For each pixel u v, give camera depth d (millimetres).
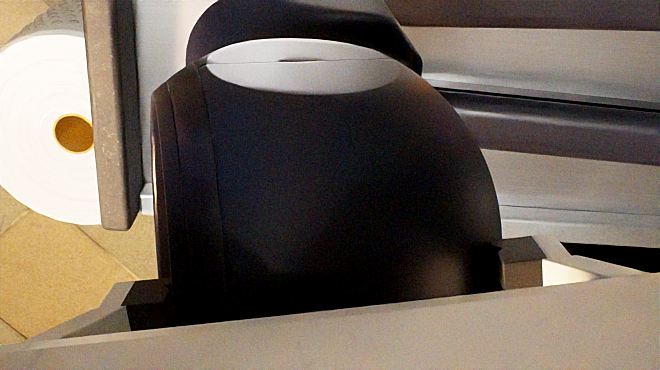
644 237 633
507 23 534
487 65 593
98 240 1706
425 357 114
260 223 153
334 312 133
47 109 1016
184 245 157
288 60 187
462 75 597
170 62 600
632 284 127
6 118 1022
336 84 172
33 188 1070
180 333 131
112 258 1728
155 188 229
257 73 177
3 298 1789
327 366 115
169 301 174
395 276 157
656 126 566
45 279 1760
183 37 590
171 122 169
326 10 253
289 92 166
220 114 164
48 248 1720
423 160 165
